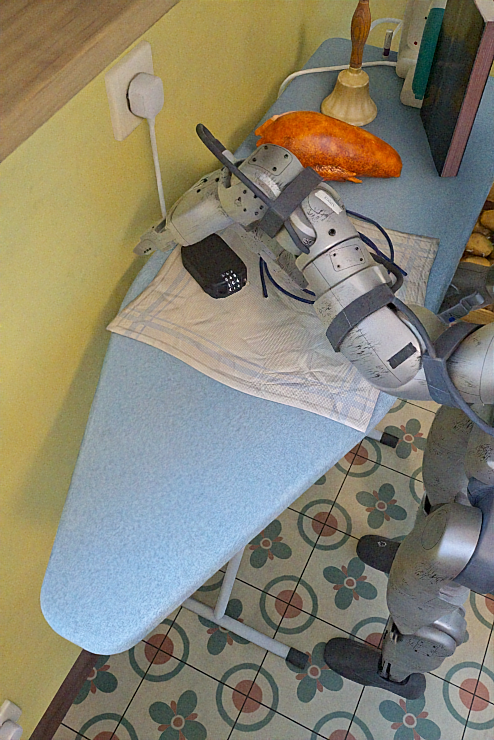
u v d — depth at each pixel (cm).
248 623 143.9
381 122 99.7
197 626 143.4
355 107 97.9
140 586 60.0
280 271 67.4
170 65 80.0
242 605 146.0
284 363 74.2
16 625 97.8
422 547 85.9
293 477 66.3
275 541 154.4
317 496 160.9
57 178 68.2
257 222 66.5
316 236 58.2
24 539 90.3
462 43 82.3
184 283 80.8
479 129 98.9
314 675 138.1
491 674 138.5
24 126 30.9
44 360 78.5
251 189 56.8
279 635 142.5
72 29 33.7
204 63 87.4
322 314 59.4
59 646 116.6
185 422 69.8
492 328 53.0
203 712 134.0
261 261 82.5
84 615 58.5
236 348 75.2
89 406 93.4
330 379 73.0
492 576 80.5
